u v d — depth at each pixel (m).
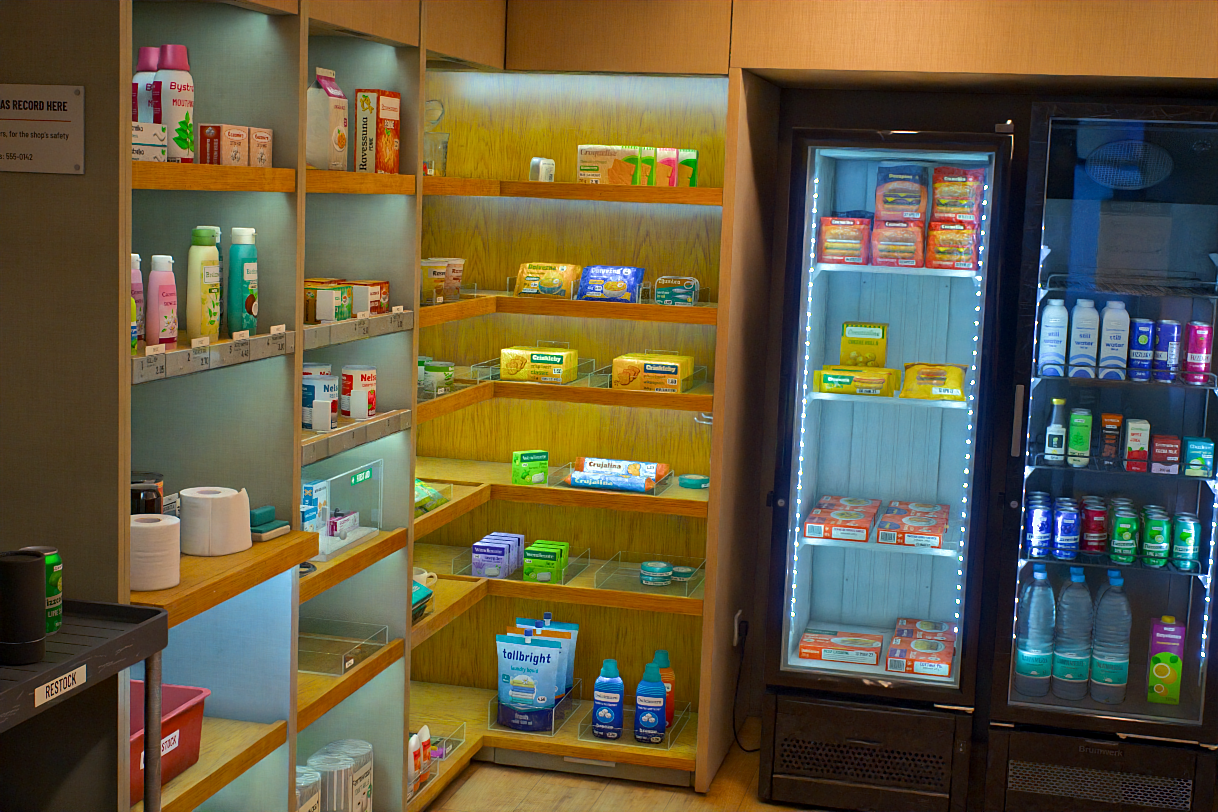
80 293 2.507
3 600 2.236
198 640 3.241
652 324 4.660
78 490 2.546
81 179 2.486
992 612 4.845
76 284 2.507
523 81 4.669
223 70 3.094
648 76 4.584
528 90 4.668
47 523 2.566
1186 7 3.864
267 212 3.105
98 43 2.454
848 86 4.638
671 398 4.259
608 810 4.240
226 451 3.181
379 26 3.430
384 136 3.596
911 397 4.187
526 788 4.372
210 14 3.087
